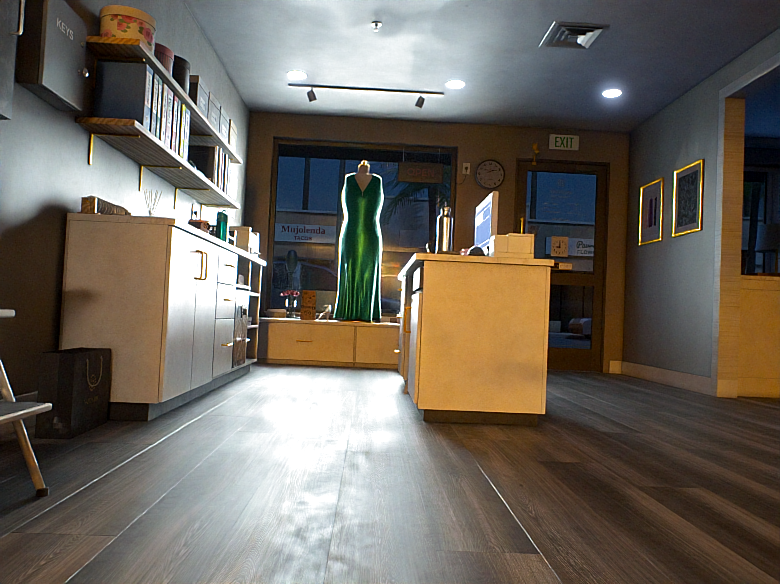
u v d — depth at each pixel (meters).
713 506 1.701
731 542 1.420
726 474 2.082
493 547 1.322
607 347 6.134
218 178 4.106
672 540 1.416
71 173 2.592
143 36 2.729
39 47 2.181
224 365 3.594
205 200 4.386
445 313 2.850
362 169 5.762
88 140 2.730
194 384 2.988
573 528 1.467
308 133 6.100
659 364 5.346
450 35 4.251
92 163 2.779
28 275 2.304
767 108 5.369
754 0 3.620
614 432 2.791
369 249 5.654
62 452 1.968
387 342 5.496
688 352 4.871
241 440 2.266
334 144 6.196
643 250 5.769
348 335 5.486
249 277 4.306
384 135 6.125
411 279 4.063
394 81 5.140
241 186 5.868
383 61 4.742
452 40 4.327
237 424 2.570
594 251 6.178
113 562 1.158
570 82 4.988
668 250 5.280
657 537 1.431
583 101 5.403
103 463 1.858
